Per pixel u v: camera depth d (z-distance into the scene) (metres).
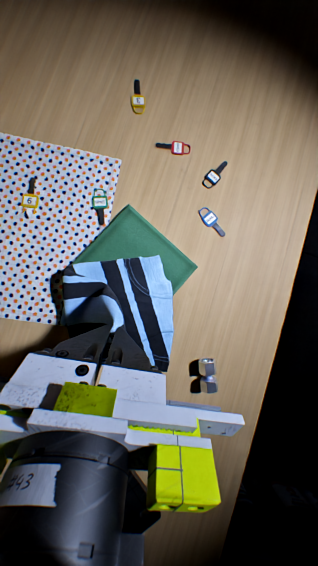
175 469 0.090
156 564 0.292
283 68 0.357
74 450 0.083
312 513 0.940
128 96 0.323
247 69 0.348
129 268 0.287
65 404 0.094
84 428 0.089
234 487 0.310
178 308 0.314
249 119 0.344
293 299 1.308
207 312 0.319
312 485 1.135
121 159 0.316
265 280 0.332
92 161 0.310
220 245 0.327
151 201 0.318
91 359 0.134
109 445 0.092
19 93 0.304
